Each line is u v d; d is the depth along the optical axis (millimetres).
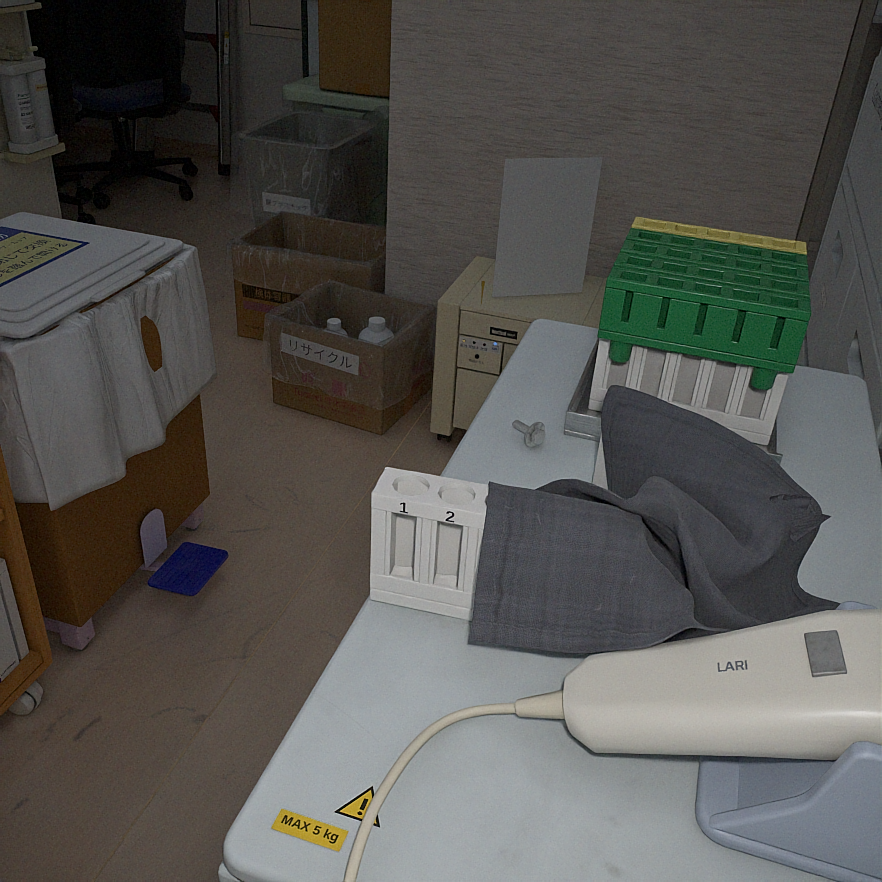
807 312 509
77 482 1284
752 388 591
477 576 397
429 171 2119
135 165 3546
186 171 3789
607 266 2098
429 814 346
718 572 404
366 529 1816
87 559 1412
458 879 324
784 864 334
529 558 394
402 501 409
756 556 401
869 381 787
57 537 1340
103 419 1279
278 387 2191
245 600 1621
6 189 2577
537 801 353
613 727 344
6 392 1190
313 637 1552
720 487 426
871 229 942
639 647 367
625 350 561
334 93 2939
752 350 530
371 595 443
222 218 3371
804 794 321
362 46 2839
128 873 1172
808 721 314
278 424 2141
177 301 1451
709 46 1805
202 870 1181
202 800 1269
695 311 529
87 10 3158
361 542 1780
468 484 420
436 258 2225
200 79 3888
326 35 2855
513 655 419
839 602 464
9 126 2500
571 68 1907
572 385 651
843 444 601
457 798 352
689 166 1931
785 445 596
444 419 2039
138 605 1594
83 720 1375
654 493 391
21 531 1263
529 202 1834
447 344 1939
